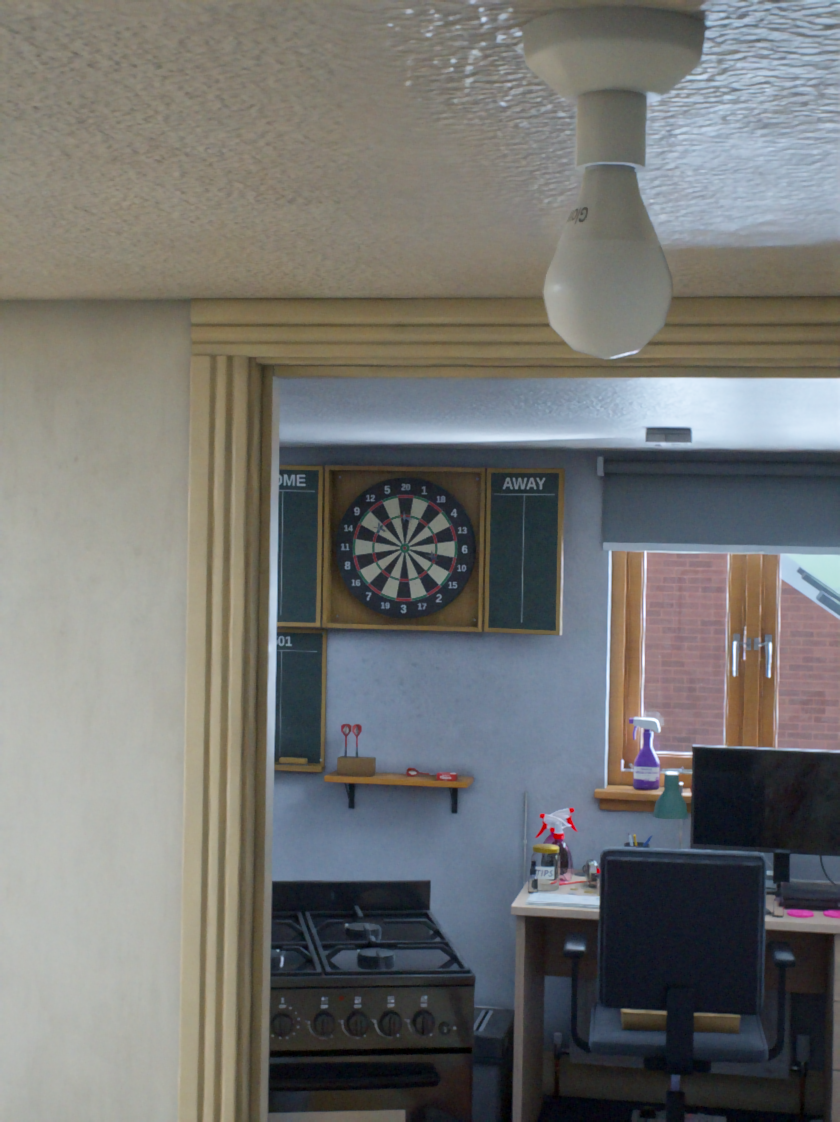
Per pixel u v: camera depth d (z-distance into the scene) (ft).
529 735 20.028
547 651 19.977
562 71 2.813
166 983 6.626
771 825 18.671
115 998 6.660
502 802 20.093
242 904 6.572
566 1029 20.015
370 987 12.592
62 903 6.689
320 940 13.647
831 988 17.755
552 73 2.833
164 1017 6.629
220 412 6.507
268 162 3.981
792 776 18.626
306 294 6.331
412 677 20.242
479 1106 18.214
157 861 6.624
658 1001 16.371
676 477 19.659
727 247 5.085
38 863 6.702
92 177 4.202
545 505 19.516
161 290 6.298
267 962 6.717
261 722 6.643
